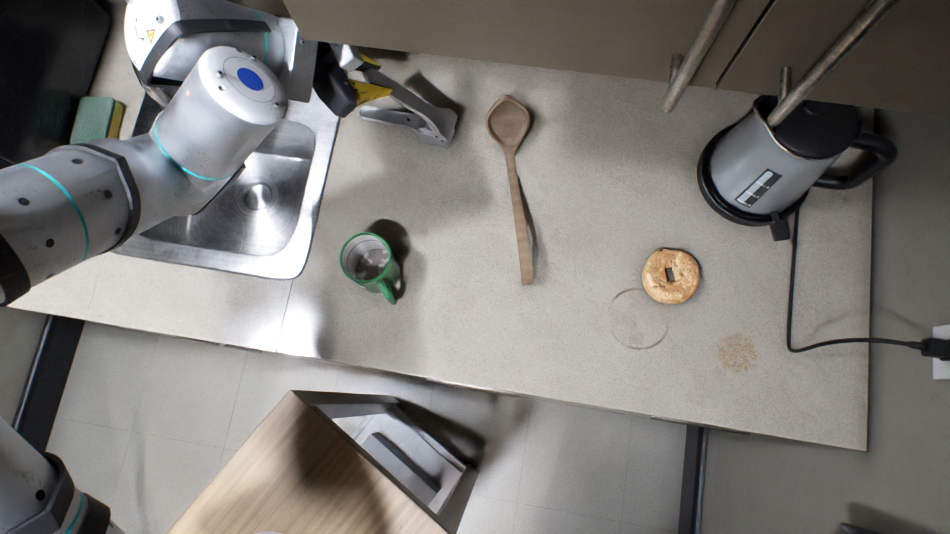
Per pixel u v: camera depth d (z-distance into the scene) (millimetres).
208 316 1019
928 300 839
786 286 978
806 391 939
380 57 1113
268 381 1890
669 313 978
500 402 1836
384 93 922
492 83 1089
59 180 541
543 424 1815
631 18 486
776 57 504
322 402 1059
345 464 940
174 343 1934
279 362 1901
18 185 515
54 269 541
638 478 1766
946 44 455
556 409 1823
